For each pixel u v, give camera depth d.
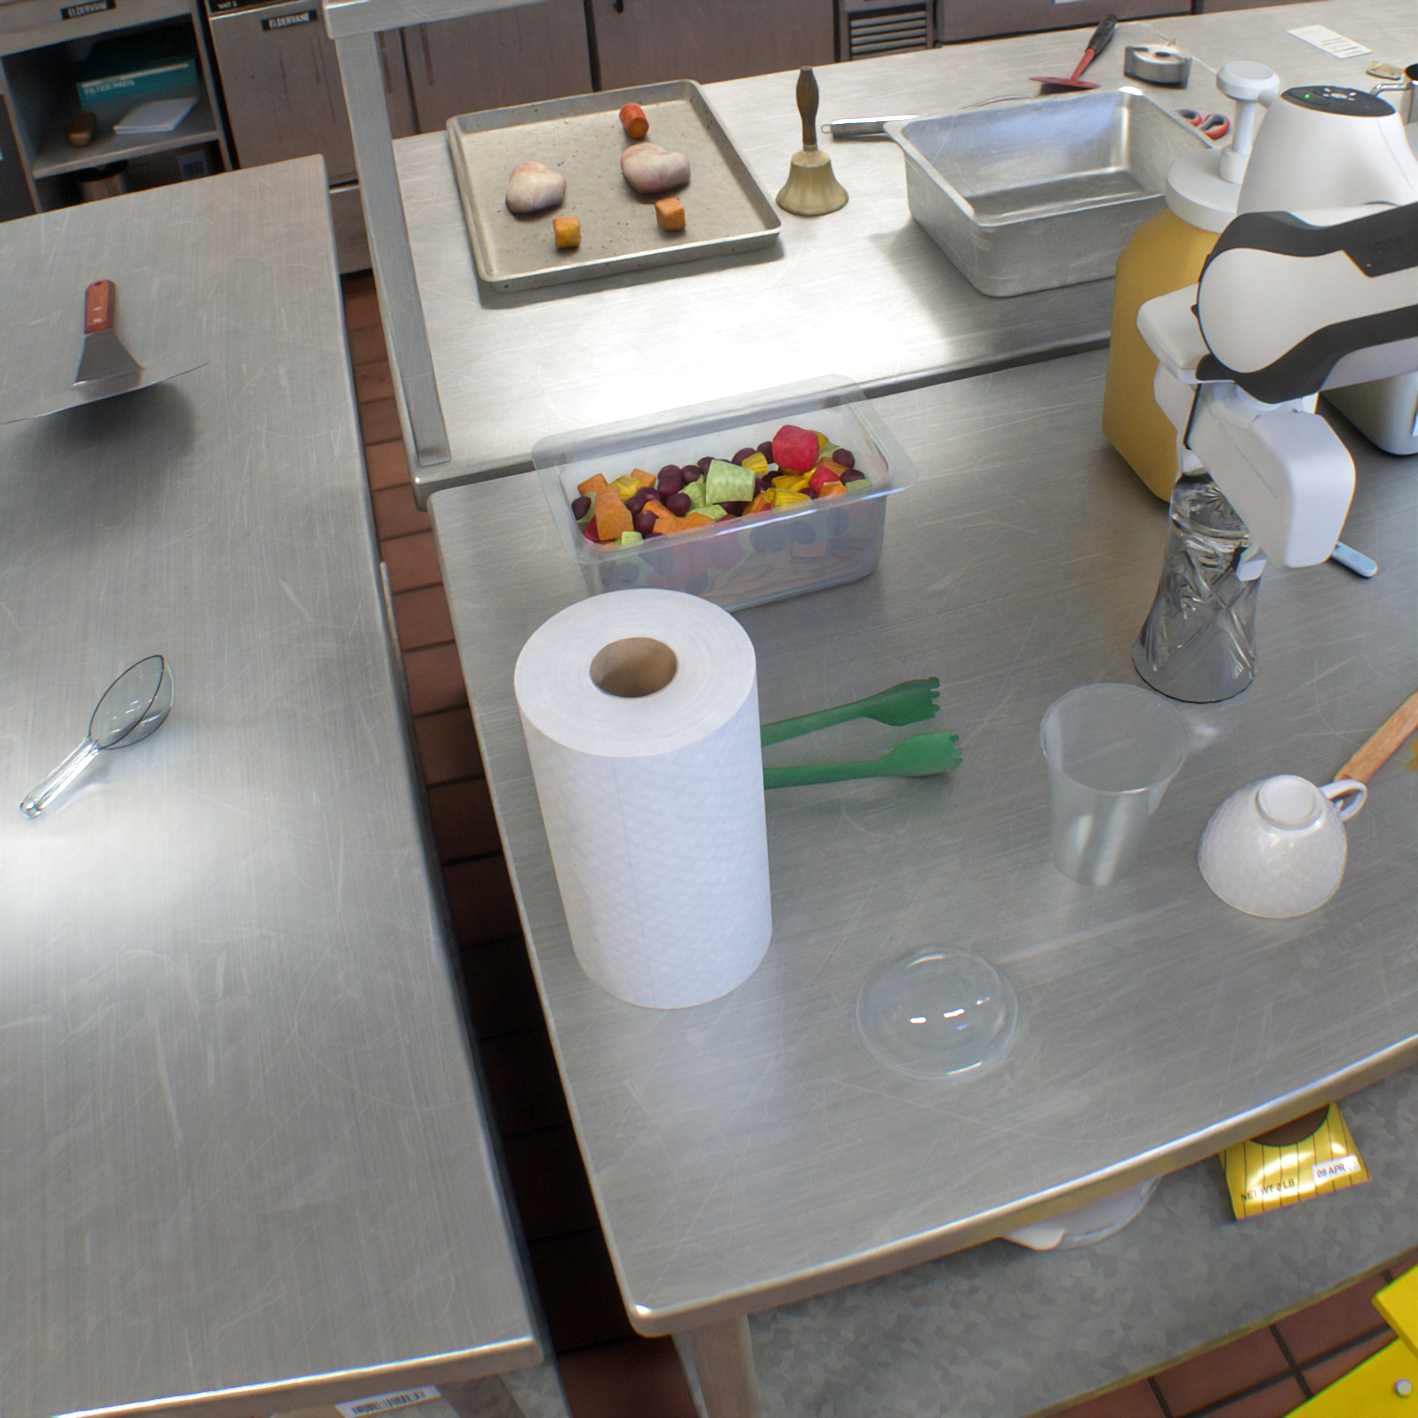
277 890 0.922
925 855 0.925
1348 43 2.036
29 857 0.943
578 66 3.255
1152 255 1.131
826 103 1.916
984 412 1.326
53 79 3.417
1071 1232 1.222
